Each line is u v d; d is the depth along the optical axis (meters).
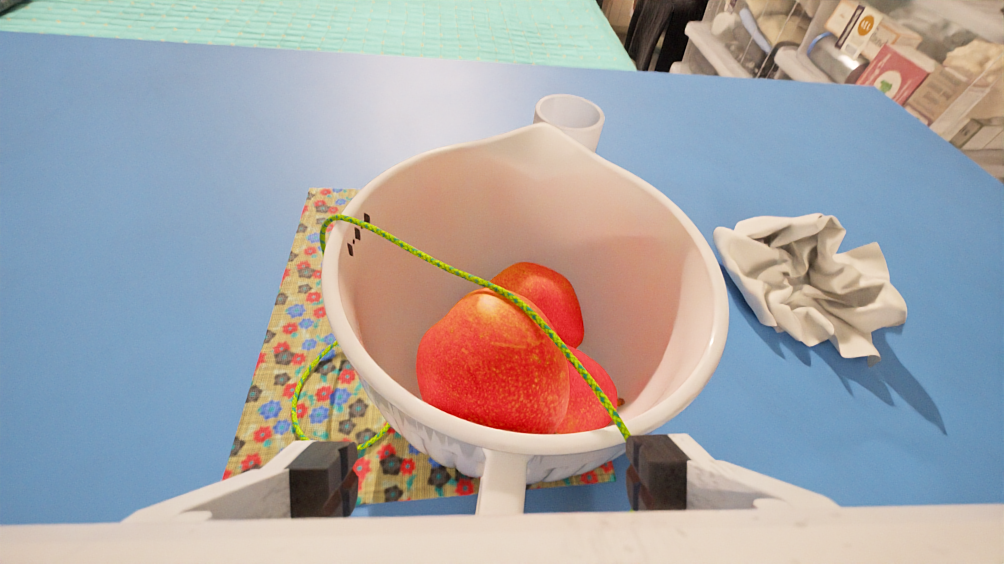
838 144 0.628
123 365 0.305
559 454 0.163
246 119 0.509
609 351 0.321
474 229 0.333
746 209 0.503
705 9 1.797
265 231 0.400
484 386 0.172
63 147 0.443
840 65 1.123
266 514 0.085
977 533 0.052
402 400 0.167
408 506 0.267
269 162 0.463
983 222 0.539
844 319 0.391
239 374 0.310
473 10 1.168
